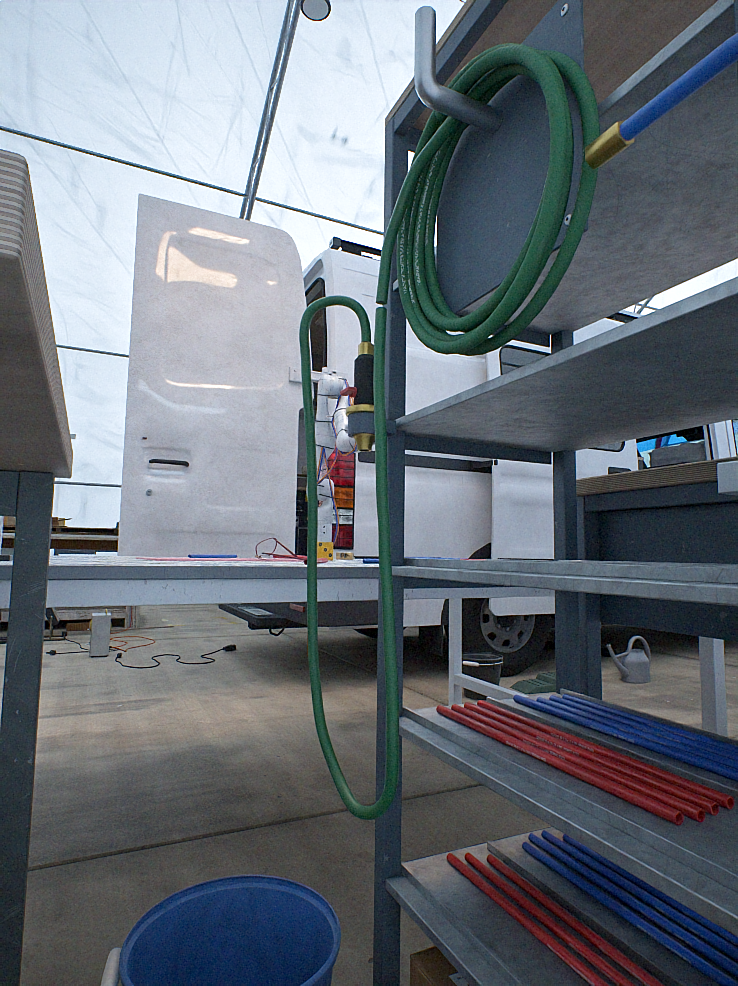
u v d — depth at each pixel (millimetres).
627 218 710
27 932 1163
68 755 2159
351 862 1445
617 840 497
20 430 511
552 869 863
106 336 9408
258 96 7385
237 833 1584
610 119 550
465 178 732
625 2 746
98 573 932
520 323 594
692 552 913
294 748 2275
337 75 7403
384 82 7587
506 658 3651
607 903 768
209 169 7924
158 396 2900
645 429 864
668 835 507
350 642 4979
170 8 6532
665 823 530
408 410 3362
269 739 2379
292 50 7089
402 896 790
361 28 7077
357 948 1131
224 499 2999
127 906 1253
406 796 1842
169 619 6414
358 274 3528
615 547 1047
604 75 860
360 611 3218
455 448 980
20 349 302
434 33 638
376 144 8164
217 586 1020
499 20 774
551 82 521
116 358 9570
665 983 635
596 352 541
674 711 2912
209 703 2923
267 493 3101
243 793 1845
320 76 7369
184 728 2507
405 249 780
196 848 1501
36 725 765
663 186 648
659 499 933
